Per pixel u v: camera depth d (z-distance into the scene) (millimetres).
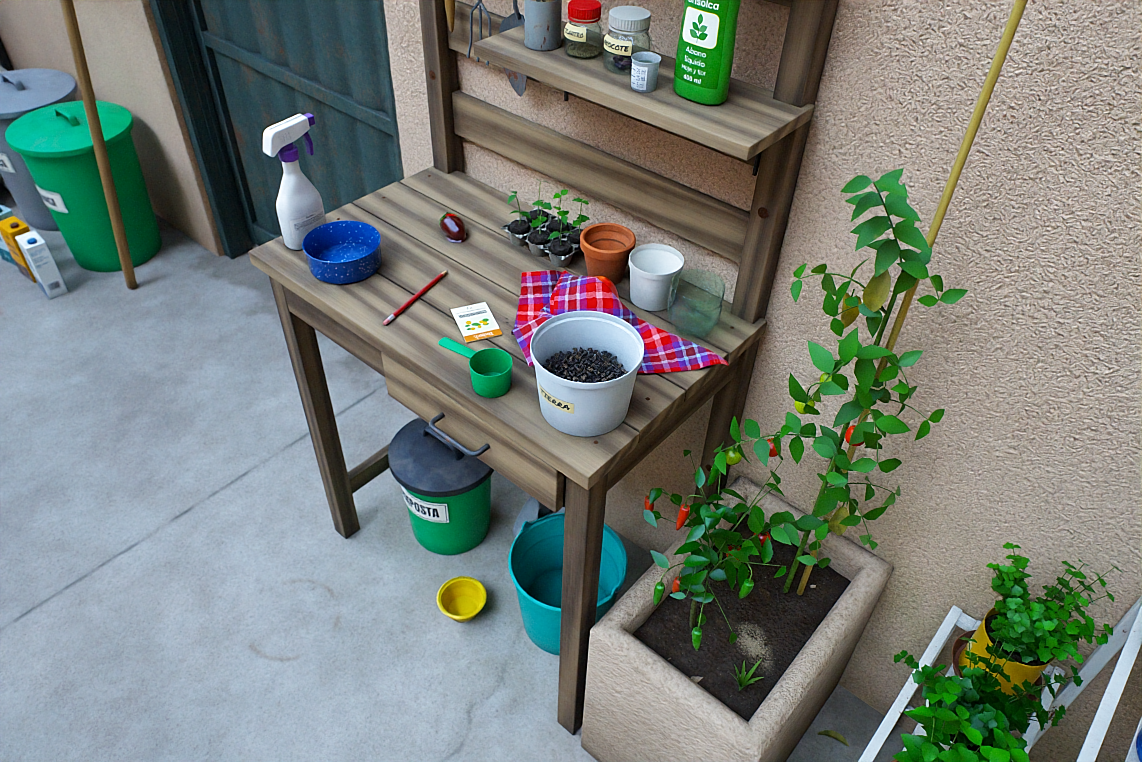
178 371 2475
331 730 1693
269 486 2159
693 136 1088
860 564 1502
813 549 1323
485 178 1726
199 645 1824
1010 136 1018
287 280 1448
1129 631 1208
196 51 2478
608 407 1140
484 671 1795
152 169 2916
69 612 1876
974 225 1101
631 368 1199
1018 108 996
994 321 1150
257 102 2440
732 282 1426
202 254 2924
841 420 1158
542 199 1642
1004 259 1098
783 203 1237
